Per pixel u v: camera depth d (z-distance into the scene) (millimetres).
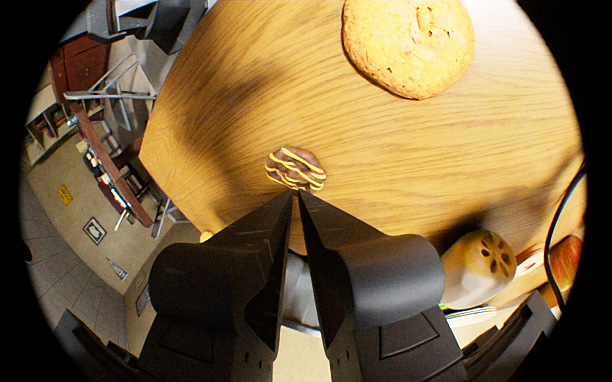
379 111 78
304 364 459
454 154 74
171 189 244
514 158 51
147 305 1199
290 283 163
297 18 56
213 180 174
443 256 112
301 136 105
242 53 76
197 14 152
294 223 175
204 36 70
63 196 959
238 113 107
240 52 76
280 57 74
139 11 80
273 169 124
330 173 118
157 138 160
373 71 62
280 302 56
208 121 119
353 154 102
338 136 97
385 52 52
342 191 125
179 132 139
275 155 114
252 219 56
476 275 64
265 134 113
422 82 55
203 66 86
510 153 51
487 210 82
